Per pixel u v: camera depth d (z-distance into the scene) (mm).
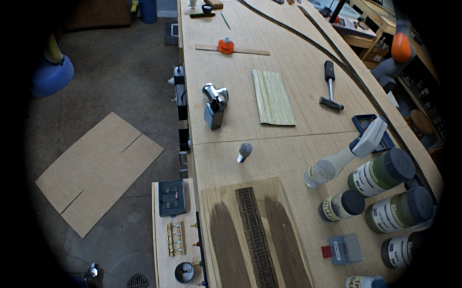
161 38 2376
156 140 1625
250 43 790
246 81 658
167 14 2652
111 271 1084
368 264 412
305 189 488
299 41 888
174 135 1684
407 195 371
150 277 1119
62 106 1605
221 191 431
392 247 399
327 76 738
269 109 599
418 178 562
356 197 382
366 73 874
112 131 1577
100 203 1275
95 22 2151
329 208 416
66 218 1164
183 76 807
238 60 711
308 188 491
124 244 1185
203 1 931
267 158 514
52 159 1349
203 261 463
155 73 2029
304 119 617
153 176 1463
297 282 361
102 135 1541
